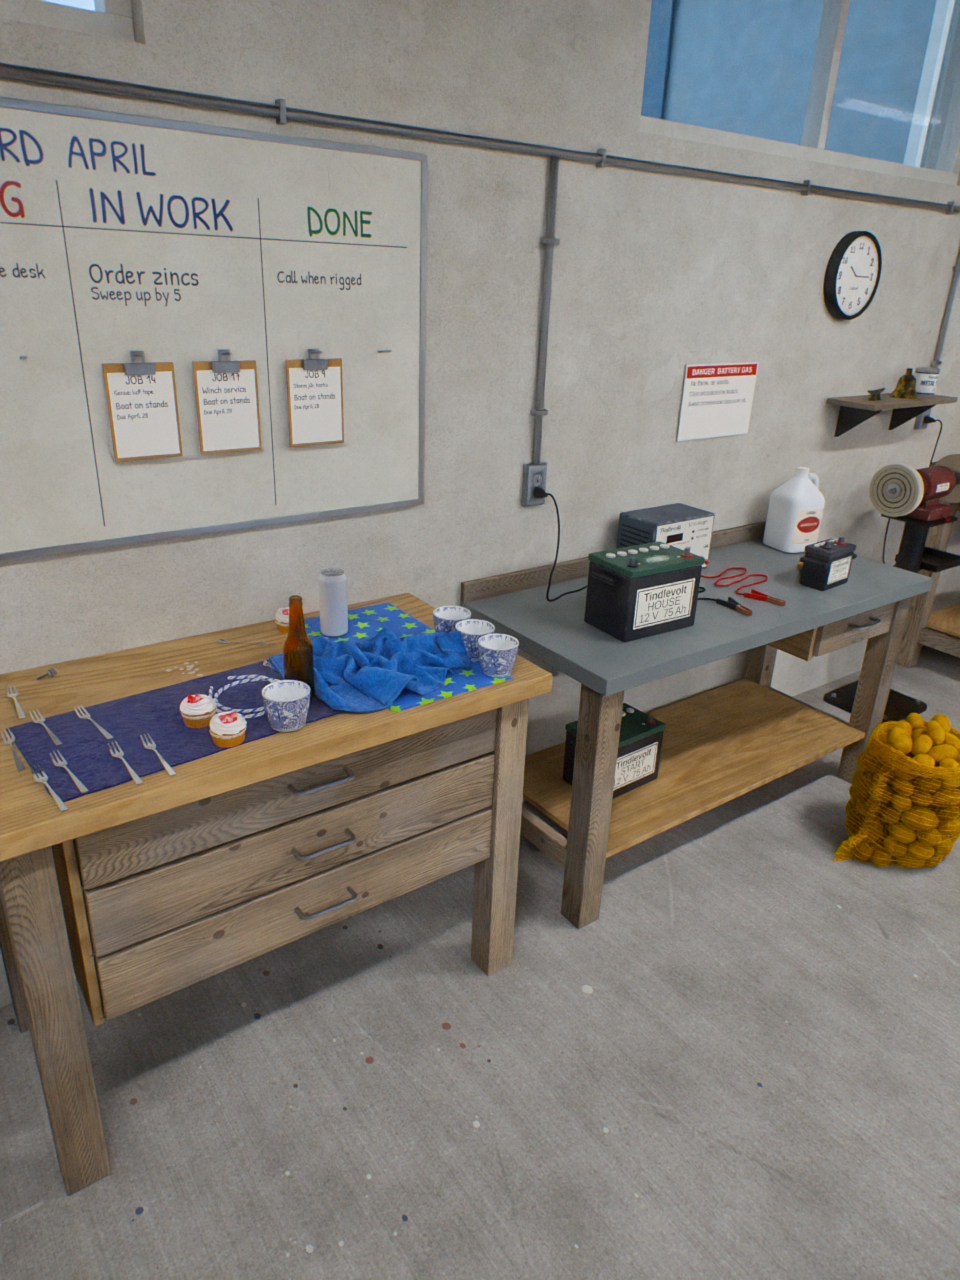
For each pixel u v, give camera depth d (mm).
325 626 2064
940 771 2568
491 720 1957
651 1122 1885
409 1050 2032
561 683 2915
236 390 1902
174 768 1528
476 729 1938
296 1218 1668
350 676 1804
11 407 1678
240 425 1933
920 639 4135
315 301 1960
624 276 2487
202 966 1708
